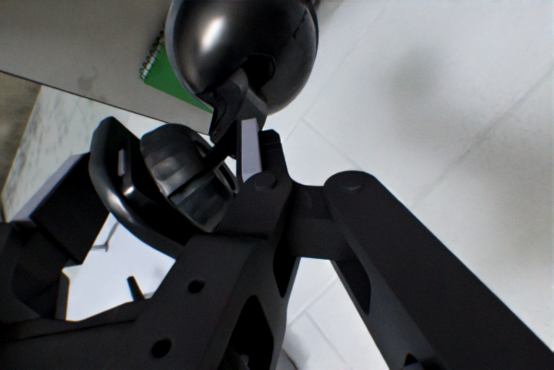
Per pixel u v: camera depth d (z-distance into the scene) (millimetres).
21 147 1131
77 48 282
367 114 378
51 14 253
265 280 52
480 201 304
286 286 66
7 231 69
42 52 268
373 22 384
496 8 308
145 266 469
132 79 336
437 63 336
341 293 380
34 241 75
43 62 273
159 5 301
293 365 411
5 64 257
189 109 416
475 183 307
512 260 286
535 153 282
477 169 307
